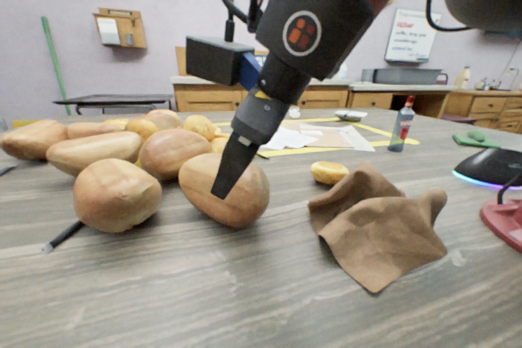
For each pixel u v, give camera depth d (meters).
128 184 0.233
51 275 0.216
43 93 1.501
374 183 0.270
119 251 0.246
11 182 0.394
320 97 1.509
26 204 0.330
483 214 0.313
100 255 0.241
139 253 0.244
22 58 1.395
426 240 0.210
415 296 0.202
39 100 1.512
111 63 1.535
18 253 0.241
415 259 0.220
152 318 0.180
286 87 0.183
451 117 2.078
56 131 0.492
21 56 1.390
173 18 1.524
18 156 0.436
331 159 0.532
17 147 0.420
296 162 0.509
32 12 1.320
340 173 0.373
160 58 1.604
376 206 0.238
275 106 0.177
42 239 0.262
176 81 1.206
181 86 1.254
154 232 0.277
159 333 0.169
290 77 0.178
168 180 0.412
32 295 0.196
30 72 1.435
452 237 0.278
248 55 0.196
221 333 0.170
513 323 0.181
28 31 1.350
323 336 0.170
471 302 0.197
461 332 0.174
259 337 0.168
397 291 0.206
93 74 1.533
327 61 0.135
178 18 1.532
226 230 0.283
